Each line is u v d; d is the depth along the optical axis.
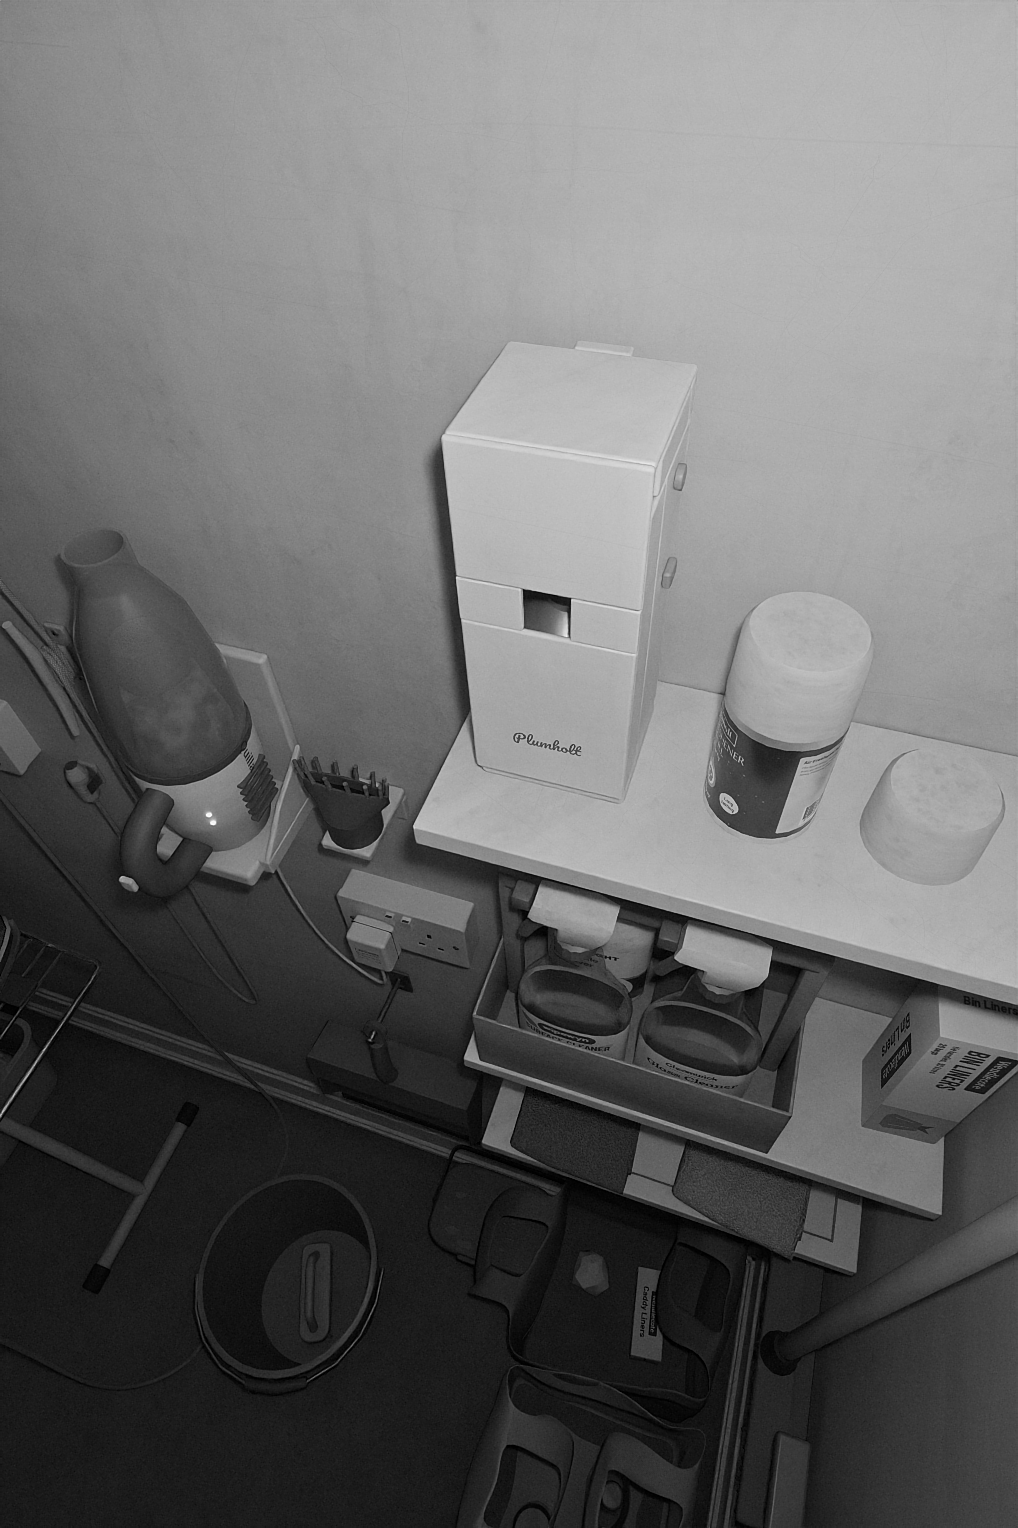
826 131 0.337
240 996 1.334
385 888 0.930
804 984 0.648
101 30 0.395
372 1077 1.184
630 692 0.436
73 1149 1.598
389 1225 1.623
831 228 0.361
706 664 0.562
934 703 0.526
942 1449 0.640
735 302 0.394
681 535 0.495
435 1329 1.517
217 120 0.408
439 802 0.527
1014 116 0.317
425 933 0.926
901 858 0.473
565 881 0.506
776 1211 0.928
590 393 0.377
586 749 0.480
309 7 0.362
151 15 0.383
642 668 0.451
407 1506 1.371
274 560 0.620
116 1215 1.650
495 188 0.391
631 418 0.363
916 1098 0.682
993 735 0.530
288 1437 1.430
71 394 0.565
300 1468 1.404
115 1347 1.517
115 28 0.392
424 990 1.146
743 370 0.415
